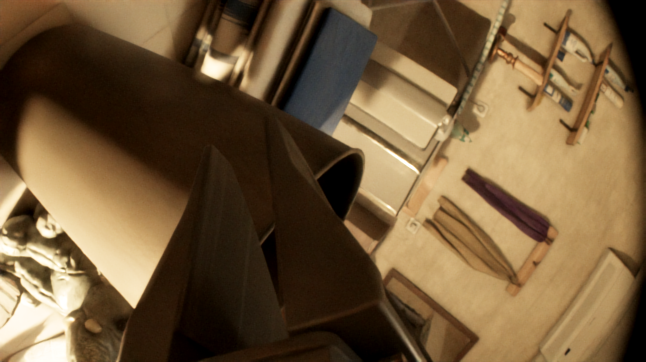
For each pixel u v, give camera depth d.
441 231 2.285
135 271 0.278
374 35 0.661
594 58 1.476
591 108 1.564
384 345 0.085
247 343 0.127
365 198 2.645
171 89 0.298
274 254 0.463
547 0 1.616
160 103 0.288
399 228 2.525
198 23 0.563
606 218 1.567
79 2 0.411
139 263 0.271
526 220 1.918
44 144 0.334
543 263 1.905
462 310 2.289
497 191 2.023
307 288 0.088
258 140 0.251
